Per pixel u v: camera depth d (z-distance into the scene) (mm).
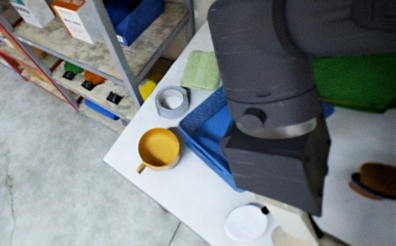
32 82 2563
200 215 591
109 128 1763
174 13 984
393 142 595
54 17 1294
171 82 861
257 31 201
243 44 214
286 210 250
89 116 1906
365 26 165
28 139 2088
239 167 252
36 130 2122
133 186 1551
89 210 1553
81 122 2012
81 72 1548
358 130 615
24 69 2545
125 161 734
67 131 2002
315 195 224
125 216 1462
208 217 584
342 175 573
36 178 1825
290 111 223
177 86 786
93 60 972
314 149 244
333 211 544
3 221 1709
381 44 170
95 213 1530
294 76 215
